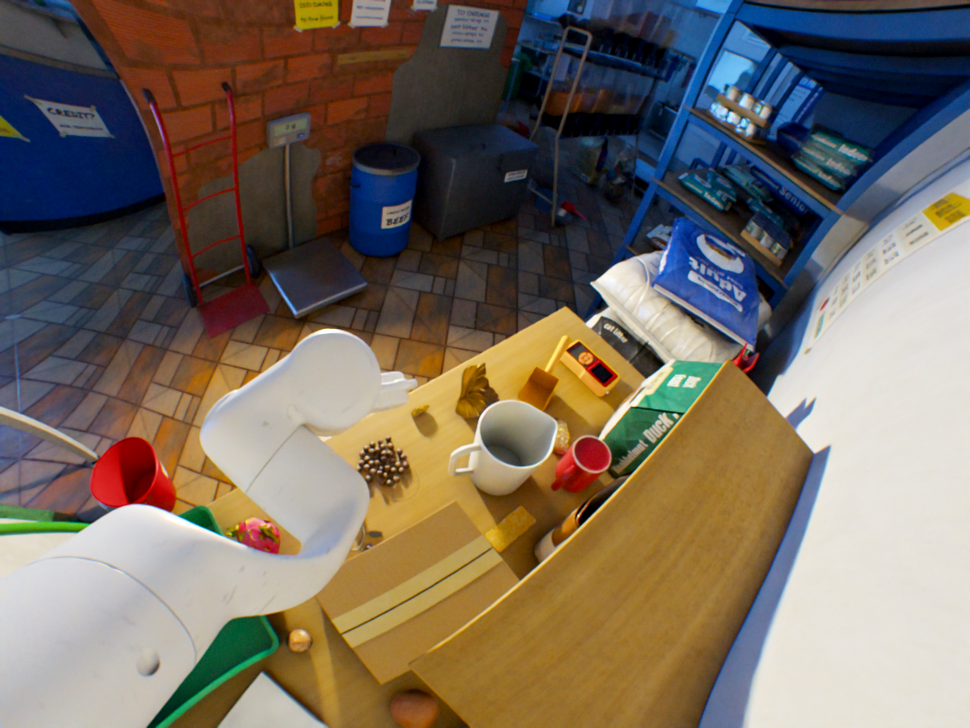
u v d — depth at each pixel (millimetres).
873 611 206
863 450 328
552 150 4125
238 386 1756
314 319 2093
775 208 2091
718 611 290
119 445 1169
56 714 97
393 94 2084
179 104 1303
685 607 292
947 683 171
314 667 515
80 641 103
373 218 2246
